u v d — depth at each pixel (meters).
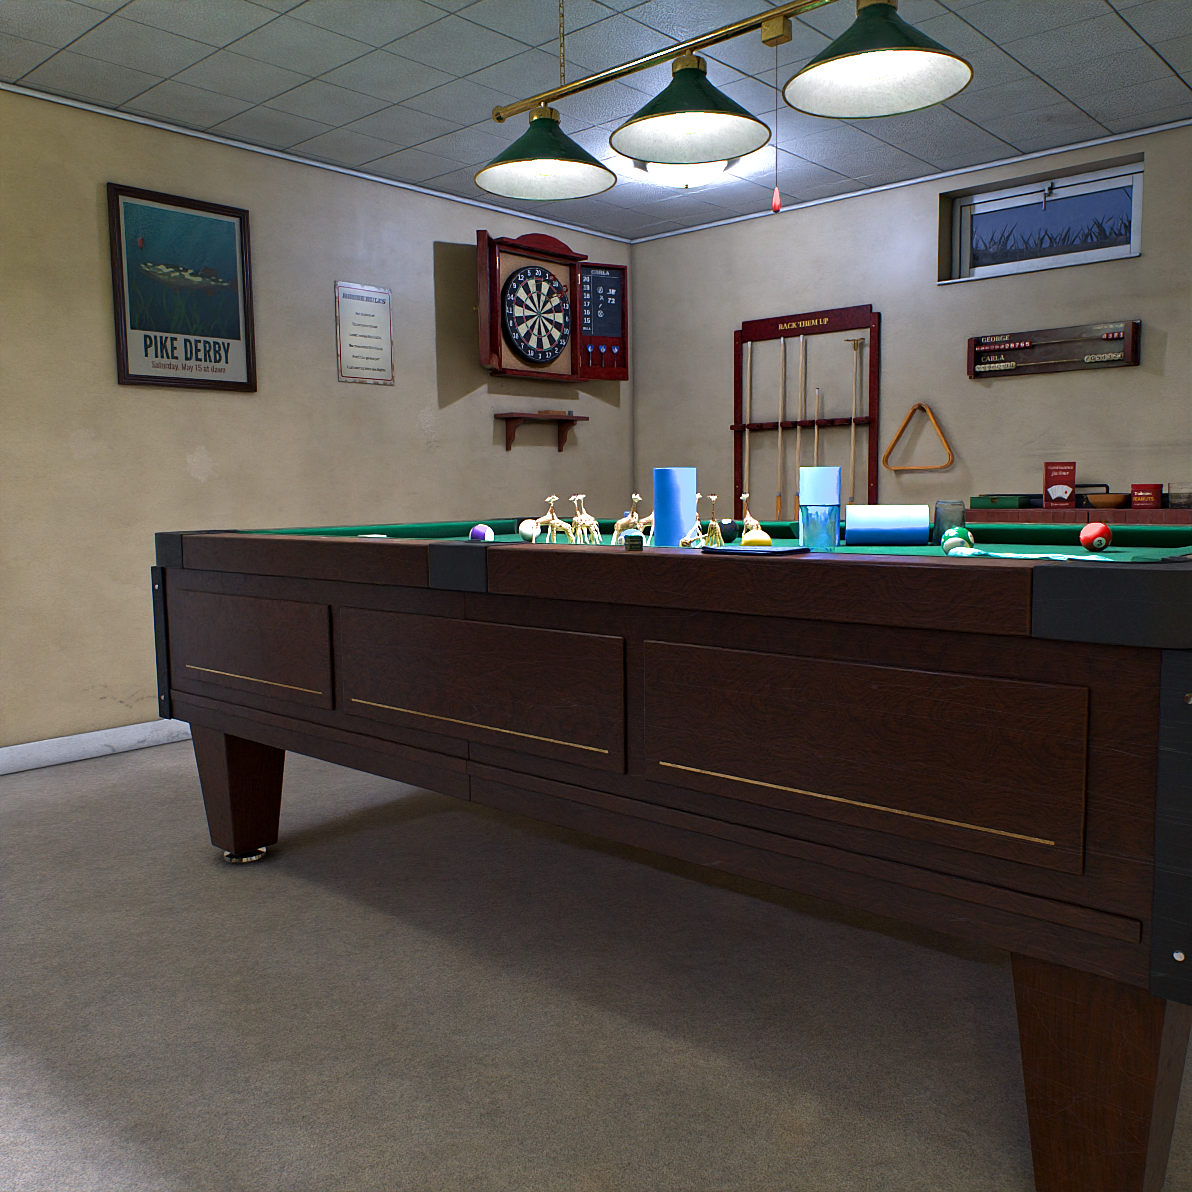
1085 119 3.857
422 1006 1.876
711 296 5.329
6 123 3.388
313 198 4.219
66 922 2.269
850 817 1.352
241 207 3.996
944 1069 1.650
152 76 3.337
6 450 3.442
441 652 1.869
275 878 2.510
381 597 1.984
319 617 2.114
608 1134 1.497
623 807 1.612
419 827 2.876
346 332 4.362
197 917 2.286
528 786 1.750
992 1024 1.785
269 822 2.640
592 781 1.660
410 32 3.052
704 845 1.522
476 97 3.557
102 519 3.681
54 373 3.537
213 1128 1.524
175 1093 1.615
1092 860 1.164
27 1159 1.459
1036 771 1.189
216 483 3.984
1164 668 1.094
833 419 4.893
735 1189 1.376
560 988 1.936
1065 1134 1.273
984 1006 1.847
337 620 2.085
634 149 2.310
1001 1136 1.479
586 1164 1.431
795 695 1.391
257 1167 1.435
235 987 1.959
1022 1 2.905
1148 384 4.036
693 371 5.441
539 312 5.099
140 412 3.757
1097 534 2.030
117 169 3.652
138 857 2.670
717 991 1.916
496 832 2.824
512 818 2.943
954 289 4.503
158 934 2.200
